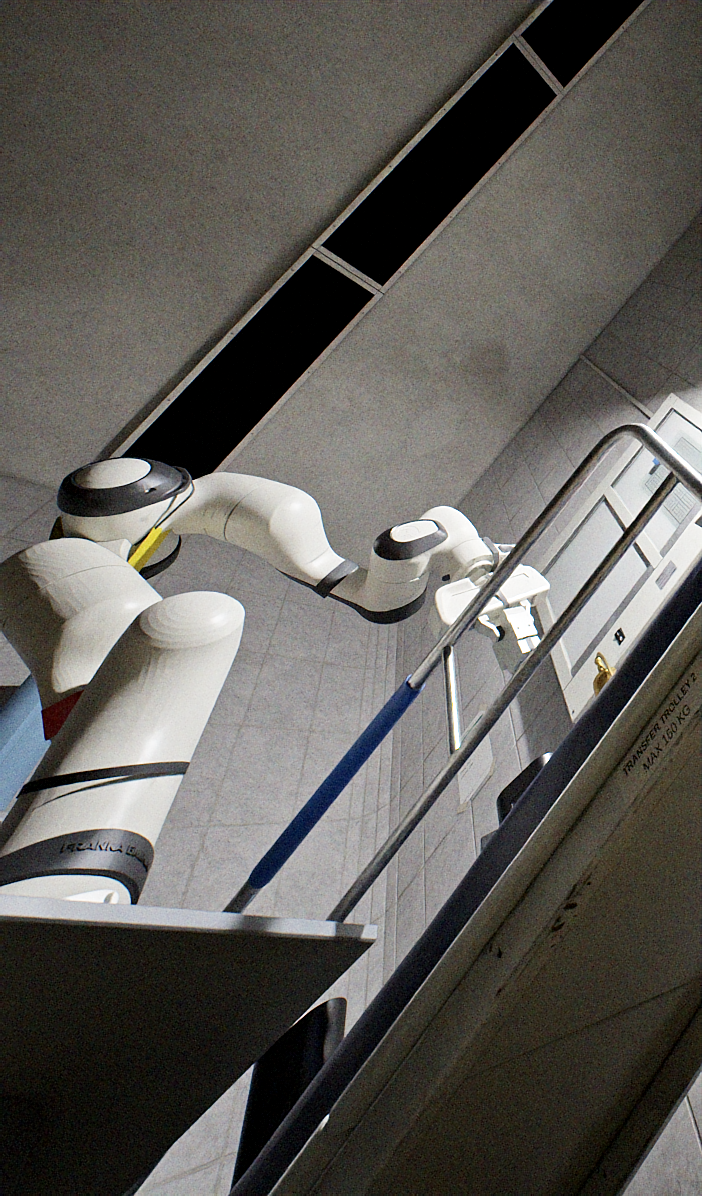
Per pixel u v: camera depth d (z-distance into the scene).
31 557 0.576
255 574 1.945
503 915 0.380
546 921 0.359
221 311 1.778
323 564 0.798
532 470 2.212
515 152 2.147
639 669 0.439
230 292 1.775
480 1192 0.500
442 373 2.269
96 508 0.624
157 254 1.644
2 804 0.922
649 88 2.384
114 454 1.693
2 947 0.259
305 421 2.029
